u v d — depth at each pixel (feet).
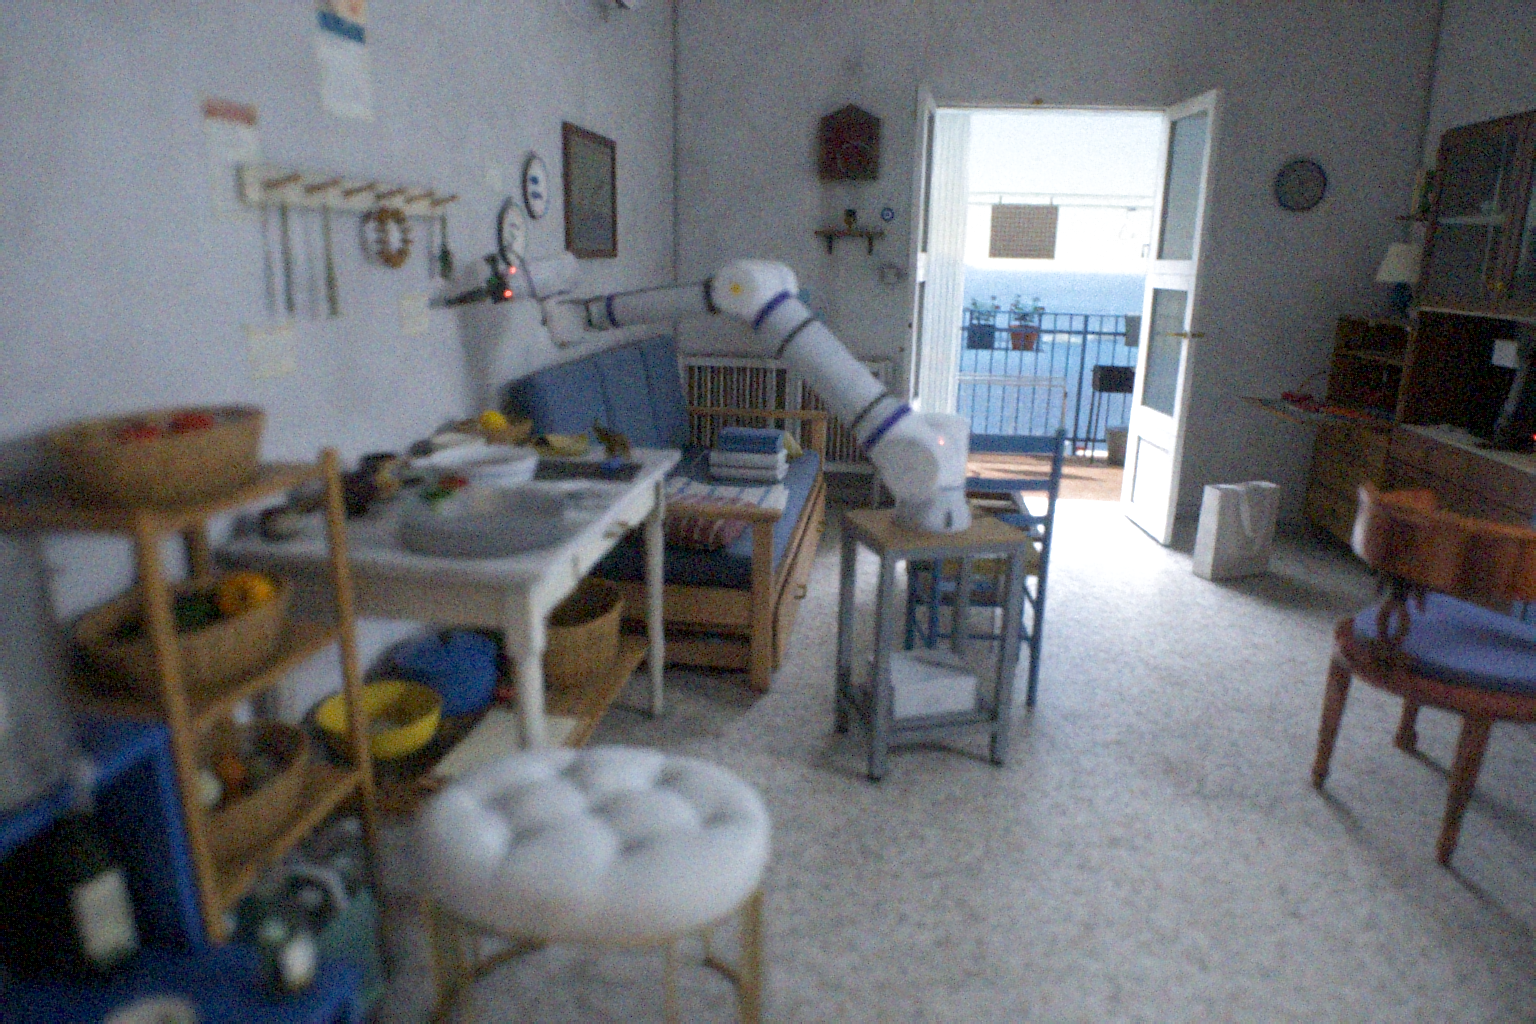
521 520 6.521
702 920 4.763
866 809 7.962
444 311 8.723
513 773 5.541
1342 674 7.985
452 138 8.654
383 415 7.776
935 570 9.557
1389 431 13.687
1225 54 15.317
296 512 6.068
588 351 12.873
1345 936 6.447
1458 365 12.900
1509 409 11.207
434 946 5.381
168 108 5.237
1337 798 8.178
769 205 16.910
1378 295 15.930
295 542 5.963
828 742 9.062
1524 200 10.464
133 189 5.035
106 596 5.024
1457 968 6.120
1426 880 7.046
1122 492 18.166
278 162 6.239
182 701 4.251
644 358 13.804
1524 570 6.534
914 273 14.940
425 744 6.897
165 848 4.134
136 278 5.103
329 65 6.706
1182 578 13.971
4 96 4.219
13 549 3.424
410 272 8.067
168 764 4.079
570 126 11.462
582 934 4.634
